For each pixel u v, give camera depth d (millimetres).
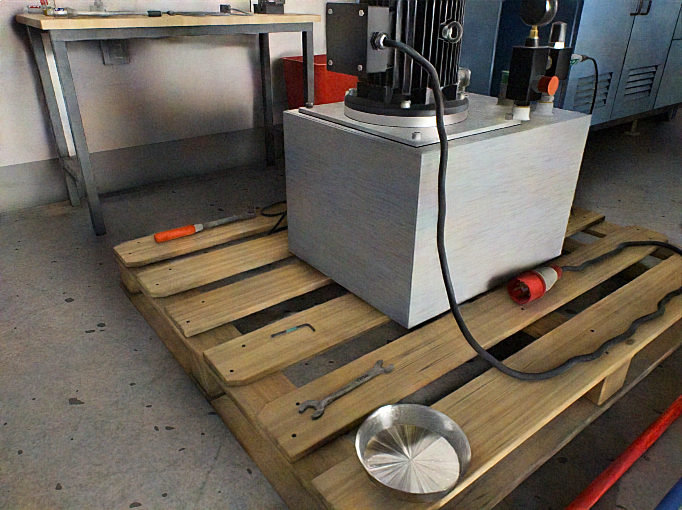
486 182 963
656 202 1927
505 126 991
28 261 1468
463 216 957
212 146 2169
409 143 870
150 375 1037
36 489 799
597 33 2170
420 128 943
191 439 890
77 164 1692
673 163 2376
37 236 1617
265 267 1448
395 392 825
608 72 2340
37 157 1787
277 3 1781
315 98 2022
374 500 649
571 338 959
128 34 1471
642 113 2748
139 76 1895
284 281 1139
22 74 1676
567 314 1247
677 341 1127
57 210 1810
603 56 2265
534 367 883
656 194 2005
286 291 1101
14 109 1696
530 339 1156
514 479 803
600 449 878
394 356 906
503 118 1024
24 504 776
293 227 1222
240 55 2102
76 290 1329
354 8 870
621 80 2440
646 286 1132
